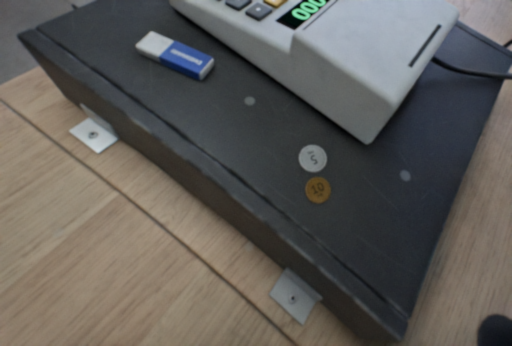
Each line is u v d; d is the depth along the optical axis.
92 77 0.293
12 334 0.275
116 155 0.358
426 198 0.301
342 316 0.302
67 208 0.325
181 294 0.307
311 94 0.306
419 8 0.320
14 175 0.331
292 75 0.303
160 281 0.309
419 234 0.282
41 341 0.276
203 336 0.296
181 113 0.292
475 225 0.406
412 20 0.307
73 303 0.291
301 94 0.316
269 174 0.279
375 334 0.269
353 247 0.264
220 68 0.327
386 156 0.315
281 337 0.306
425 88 0.375
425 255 0.274
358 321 0.277
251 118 0.304
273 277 0.328
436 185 0.310
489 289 0.370
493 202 0.429
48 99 0.375
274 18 0.312
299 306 0.318
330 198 0.280
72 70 0.293
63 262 0.303
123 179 0.347
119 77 0.298
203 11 0.319
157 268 0.313
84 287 0.297
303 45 0.266
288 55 0.287
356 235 0.269
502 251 0.397
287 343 0.305
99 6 0.335
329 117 0.315
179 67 0.307
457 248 0.386
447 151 0.334
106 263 0.308
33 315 0.283
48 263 0.301
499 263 0.388
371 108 0.269
